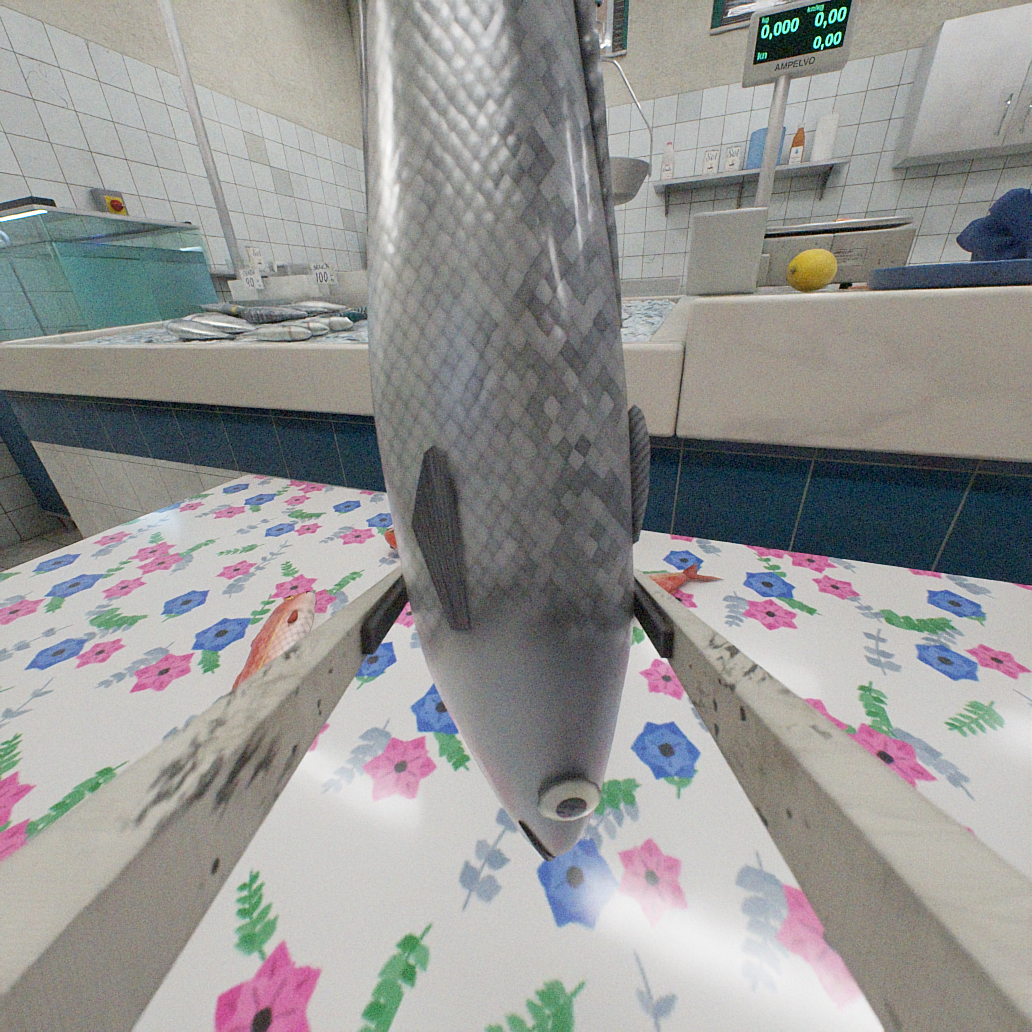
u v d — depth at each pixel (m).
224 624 0.355
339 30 3.232
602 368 0.070
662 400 0.526
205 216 2.549
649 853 0.199
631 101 2.891
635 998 0.158
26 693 0.297
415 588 0.078
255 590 0.397
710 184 2.861
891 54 2.395
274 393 0.764
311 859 0.202
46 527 2.082
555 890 0.188
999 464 0.454
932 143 2.315
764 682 0.053
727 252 0.635
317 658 0.057
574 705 0.075
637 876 0.191
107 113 2.095
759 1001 0.156
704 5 2.587
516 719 0.075
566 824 0.085
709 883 0.188
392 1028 0.154
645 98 2.859
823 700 0.269
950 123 2.264
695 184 2.844
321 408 0.737
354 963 0.169
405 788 0.230
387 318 0.069
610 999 0.158
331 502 0.569
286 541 0.478
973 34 2.122
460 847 0.204
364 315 1.056
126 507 1.194
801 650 0.307
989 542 0.485
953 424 0.432
